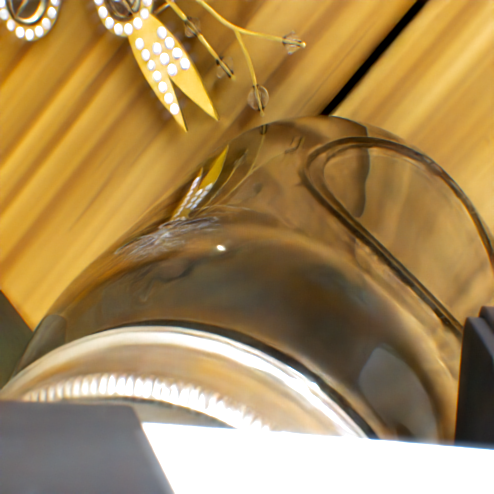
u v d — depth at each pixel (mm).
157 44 295
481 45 285
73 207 313
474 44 285
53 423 116
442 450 124
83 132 309
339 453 118
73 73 307
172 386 170
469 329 190
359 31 290
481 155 289
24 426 113
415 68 289
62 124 310
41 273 318
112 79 305
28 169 314
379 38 290
